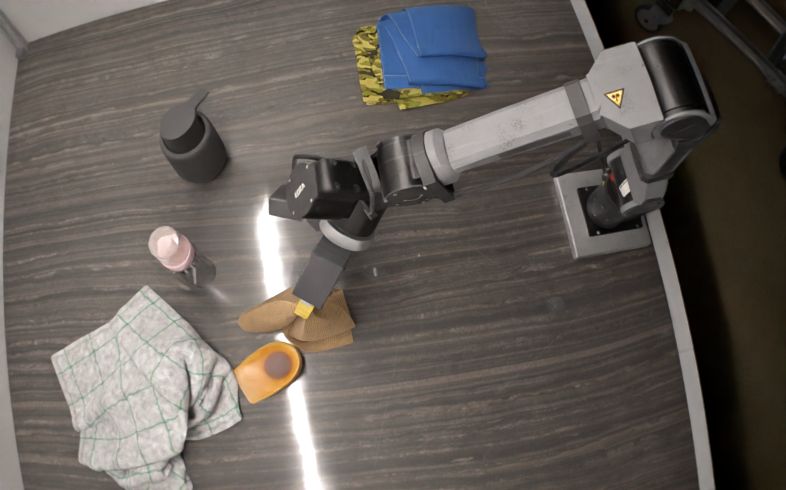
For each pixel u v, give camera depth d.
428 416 0.821
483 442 0.812
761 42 2.030
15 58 0.944
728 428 1.658
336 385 0.829
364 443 0.810
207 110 0.928
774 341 1.728
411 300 0.860
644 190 0.696
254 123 0.923
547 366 0.840
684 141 0.520
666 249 0.888
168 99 0.933
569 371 0.838
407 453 0.808
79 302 0.848
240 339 0.842
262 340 0.842
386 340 0.845
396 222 0.887
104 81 0.942
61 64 0.952
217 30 0.967
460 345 0.845
